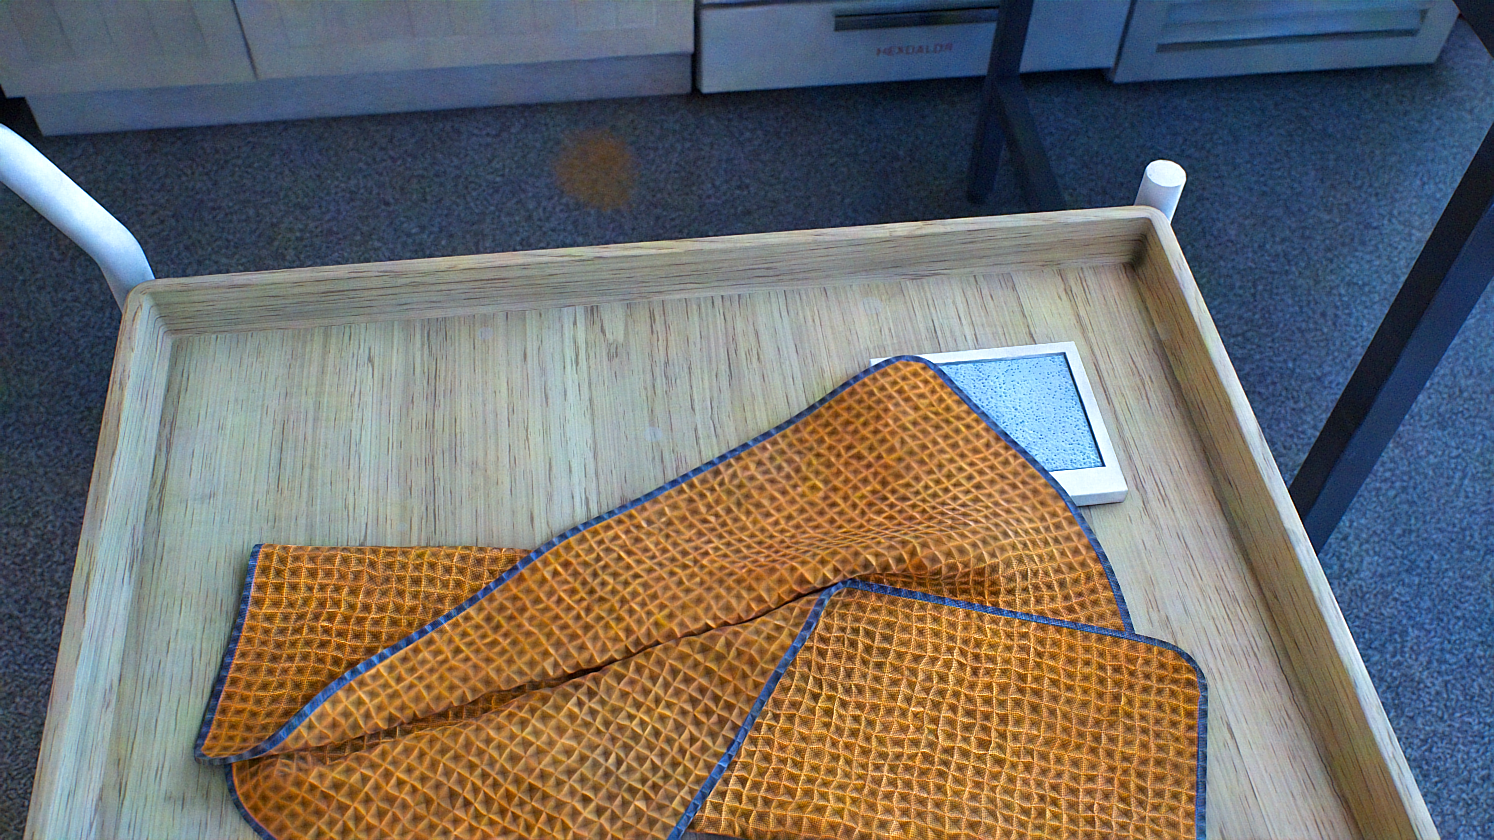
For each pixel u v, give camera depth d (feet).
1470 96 6.800
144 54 5.920
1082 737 1.969
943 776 1.928
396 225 6.094
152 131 6.433
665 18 6.115
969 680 2.020
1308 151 6.525
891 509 2.174
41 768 1.820
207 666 2.025
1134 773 1.938
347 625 2.051
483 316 2.450
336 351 2.394
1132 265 2.559
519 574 2.088
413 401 2.331
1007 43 5.571
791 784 1.910
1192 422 2.340
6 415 5.415
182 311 2.383
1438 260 2.741
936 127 6.568
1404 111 6.719
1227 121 6.643
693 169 6.354
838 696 2.000
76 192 2.240
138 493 2.200
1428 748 4.691
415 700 1.950
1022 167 5.409
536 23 6.051
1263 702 2.027
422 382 2.356
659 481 2.243
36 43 5.811
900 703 1.995
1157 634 2.092
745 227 6.134
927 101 6.682
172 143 6.386
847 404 2.309
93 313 5.746
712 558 2.120
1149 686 2.020
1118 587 2.126
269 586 2.075
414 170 6.310
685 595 2.054
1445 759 4.668
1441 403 5.611
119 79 6.000
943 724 1.977
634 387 2.360
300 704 1.974
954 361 2.366
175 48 5.917
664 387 2.361
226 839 1.869
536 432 2.297
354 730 1.925
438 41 6.058
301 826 1.857
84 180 6.225
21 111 6.499
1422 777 4.627
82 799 1.883
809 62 6.379
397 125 6.494
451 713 1.979
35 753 4.571
